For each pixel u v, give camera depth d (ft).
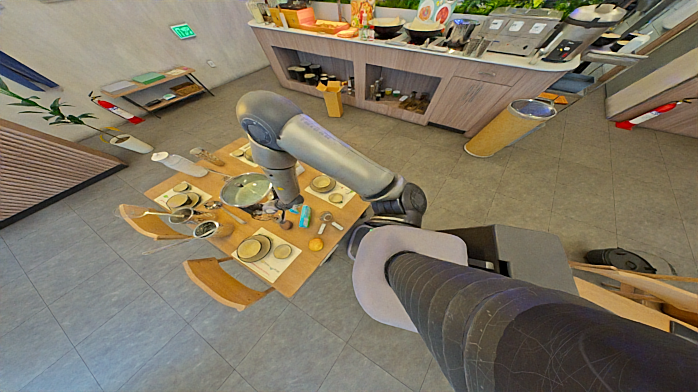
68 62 5.834
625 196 5.104
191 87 8.148
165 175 5.883
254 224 2.413
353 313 3.598
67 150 4.876
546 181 5.468
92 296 3.855
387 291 0.543
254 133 0.565
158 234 2.171
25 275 4.130
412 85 7.021
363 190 0.750
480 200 5.109
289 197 1.187
